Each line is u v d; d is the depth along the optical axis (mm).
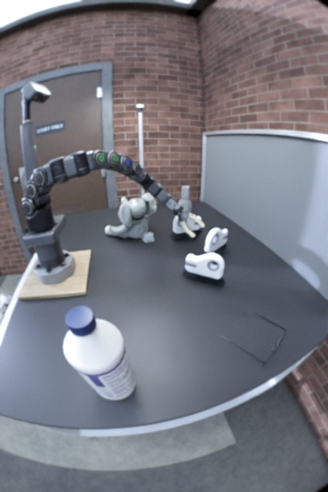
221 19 588
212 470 384
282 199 662
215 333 431
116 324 467
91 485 275
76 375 325
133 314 499
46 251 546
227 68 912
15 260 1815
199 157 1729
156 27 880
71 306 516
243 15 394
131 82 1223
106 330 225
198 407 265
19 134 1204
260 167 753
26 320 446
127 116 1397
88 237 922
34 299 528
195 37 986
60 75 1009
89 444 541
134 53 1049
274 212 726
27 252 1797
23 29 476
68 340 207
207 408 261
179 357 378
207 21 735
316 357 603
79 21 665
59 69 968
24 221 1639
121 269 685
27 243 504
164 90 1318
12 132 1167
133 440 601
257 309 486
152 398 290
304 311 442
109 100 1271
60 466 347
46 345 384
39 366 326
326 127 444
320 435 292
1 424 449
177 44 1034
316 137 387
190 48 1072
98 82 1159
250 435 541
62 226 616
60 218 619
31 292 534
